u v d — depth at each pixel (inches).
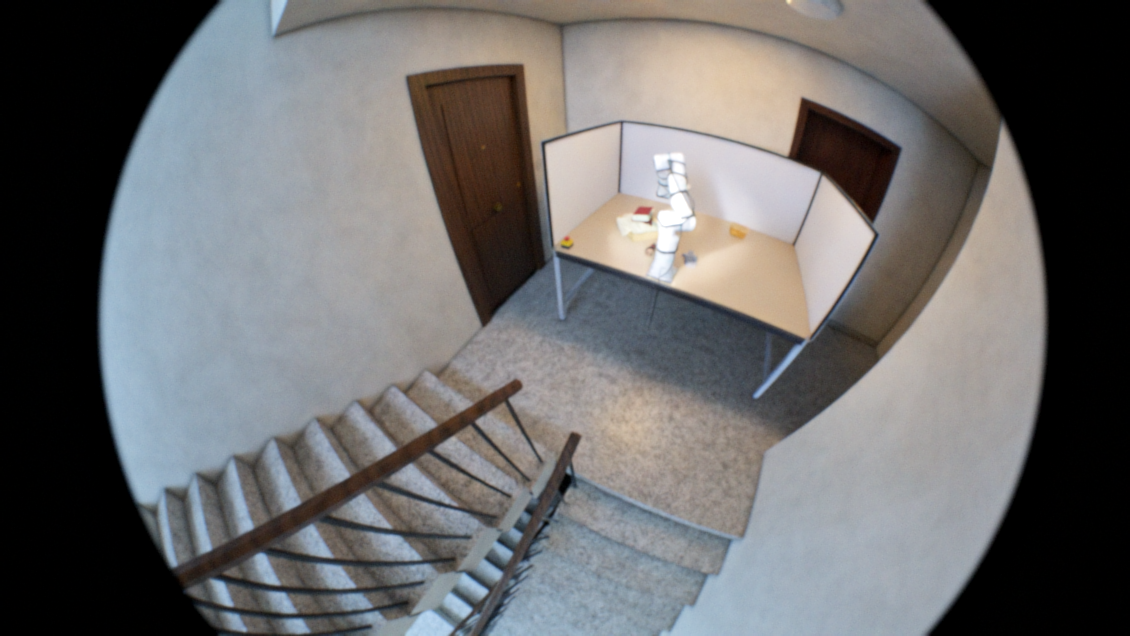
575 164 71.88
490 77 58.95
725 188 82.82
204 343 18.62
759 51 45.43
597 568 55.10
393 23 27.25
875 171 49.56
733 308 58.83
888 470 17.27
